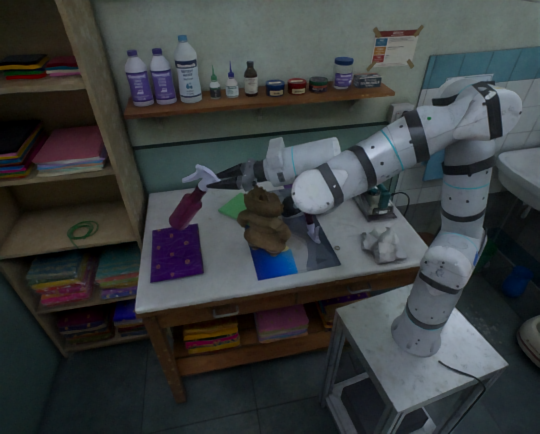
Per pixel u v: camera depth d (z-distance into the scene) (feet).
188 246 4.620
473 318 6.811
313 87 4.692
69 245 4.786
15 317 5.112
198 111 4.370
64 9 3.154
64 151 4.162
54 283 5.146
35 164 4.338
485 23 5.091
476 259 2.891
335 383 5.843
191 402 5.627
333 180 2.394
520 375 5.926
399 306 4.055
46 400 5.648
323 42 4.789
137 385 5.854
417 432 4.812
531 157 6.594
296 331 5.730
